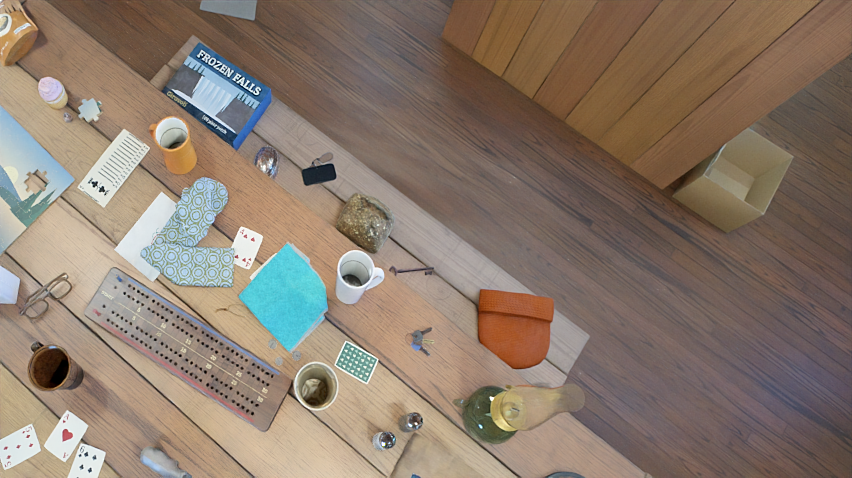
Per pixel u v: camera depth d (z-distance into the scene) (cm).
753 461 170.7
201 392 98.6
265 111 147.8
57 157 109.8
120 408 98.1
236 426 97.4
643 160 188.1
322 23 208.2
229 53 205.0
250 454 96.3
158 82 149.8
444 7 210.1
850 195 192.1
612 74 171.6
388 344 101.0
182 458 96.1
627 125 181.9
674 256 186.6
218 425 97.4
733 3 135.6
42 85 107.3
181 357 97.8
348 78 202.6
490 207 190.6
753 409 174.5
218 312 102.3
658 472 169.9
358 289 92.1
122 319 99.5
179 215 102.5
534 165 194.5
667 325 180.9
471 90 201.6
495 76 203.0
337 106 199.8
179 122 102.6
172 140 108.0
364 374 99.6
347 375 99.6
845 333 180.4
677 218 189.8
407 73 203.2
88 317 99.5
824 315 181.8
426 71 203.4
